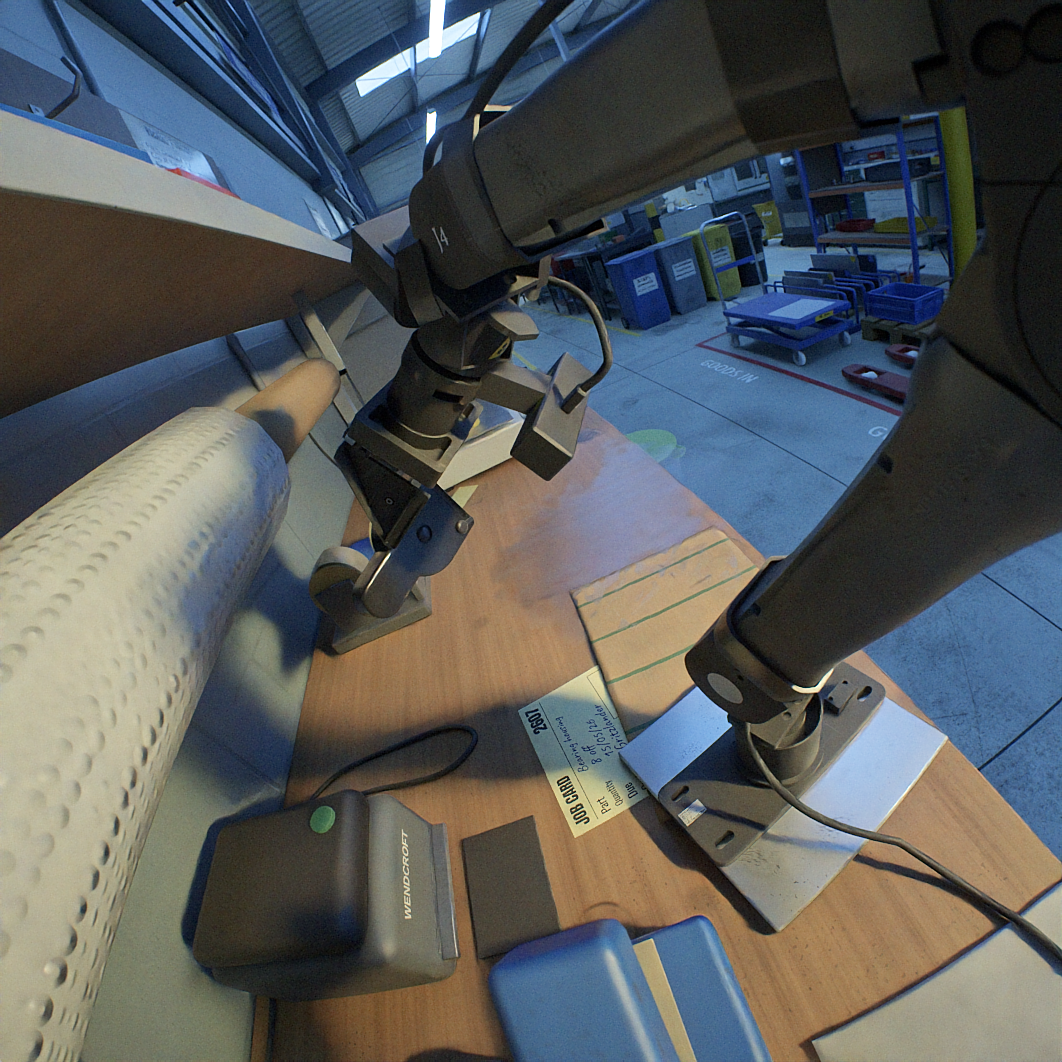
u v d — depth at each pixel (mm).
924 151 3263
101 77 565
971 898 178
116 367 418
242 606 577
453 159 158
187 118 947
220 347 788
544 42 8675
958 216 2166
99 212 138
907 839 225
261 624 601
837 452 1909
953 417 83
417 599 647
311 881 244
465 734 459
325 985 234
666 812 319
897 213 3753
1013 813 198
